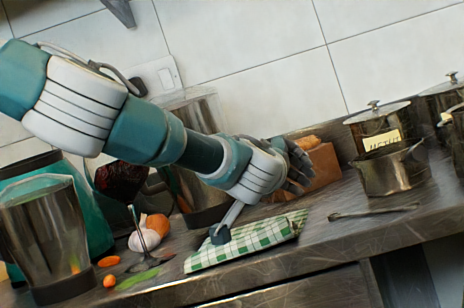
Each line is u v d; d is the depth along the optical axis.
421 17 2.341
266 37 2.414
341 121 2.384
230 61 2.438
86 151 1.379
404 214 1.816
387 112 2.208
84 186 2.314
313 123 2.424
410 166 1.985
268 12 2.404
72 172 2.303
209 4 2.427
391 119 2.209
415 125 2.354
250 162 1.610
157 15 2.454
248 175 1.612
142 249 2.197
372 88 2.386
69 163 2.322
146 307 1.893
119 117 1.402
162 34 2.459
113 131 1.404
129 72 2.470
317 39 2.393
